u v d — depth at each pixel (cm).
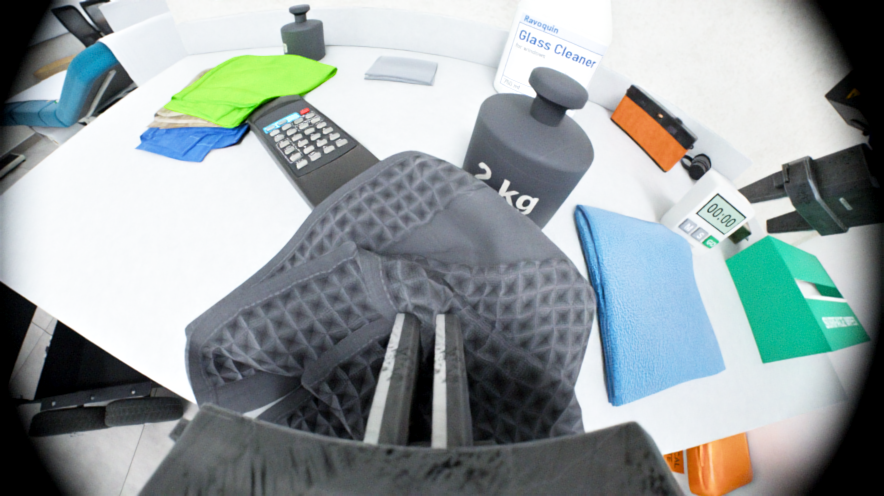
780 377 13.0
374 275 9.5
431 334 9.0
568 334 10.5
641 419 11.1
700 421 10.9
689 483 40.1
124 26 77.2
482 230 11.7
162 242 12.4
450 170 12.9
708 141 30.5
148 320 9.8
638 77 28.3
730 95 24.1
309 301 10.0
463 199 12.1
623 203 20.8
